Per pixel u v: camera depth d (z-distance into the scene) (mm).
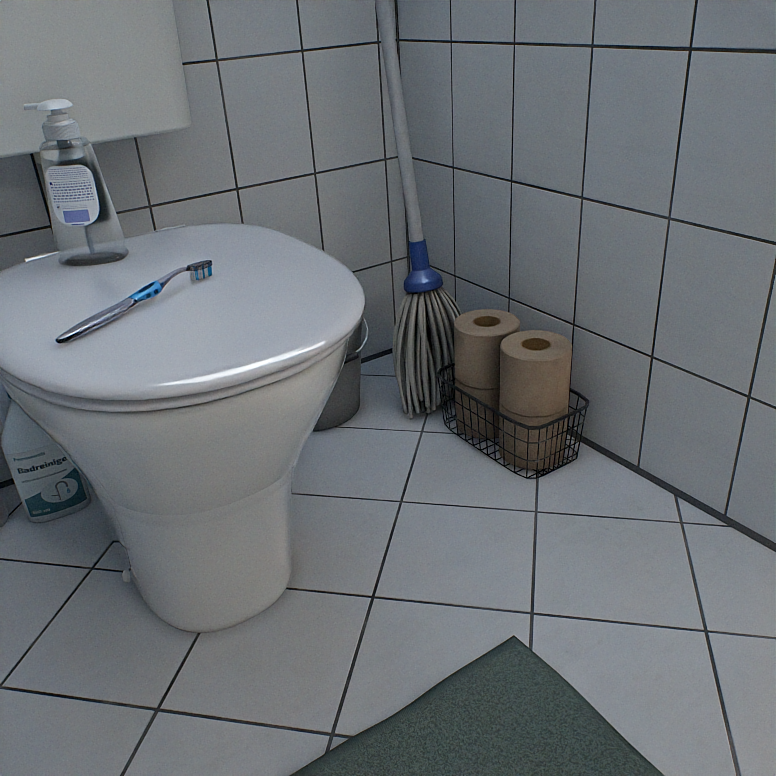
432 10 1229
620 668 837
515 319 1213
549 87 1070
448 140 1299
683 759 737
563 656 857
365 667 860
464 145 1268
